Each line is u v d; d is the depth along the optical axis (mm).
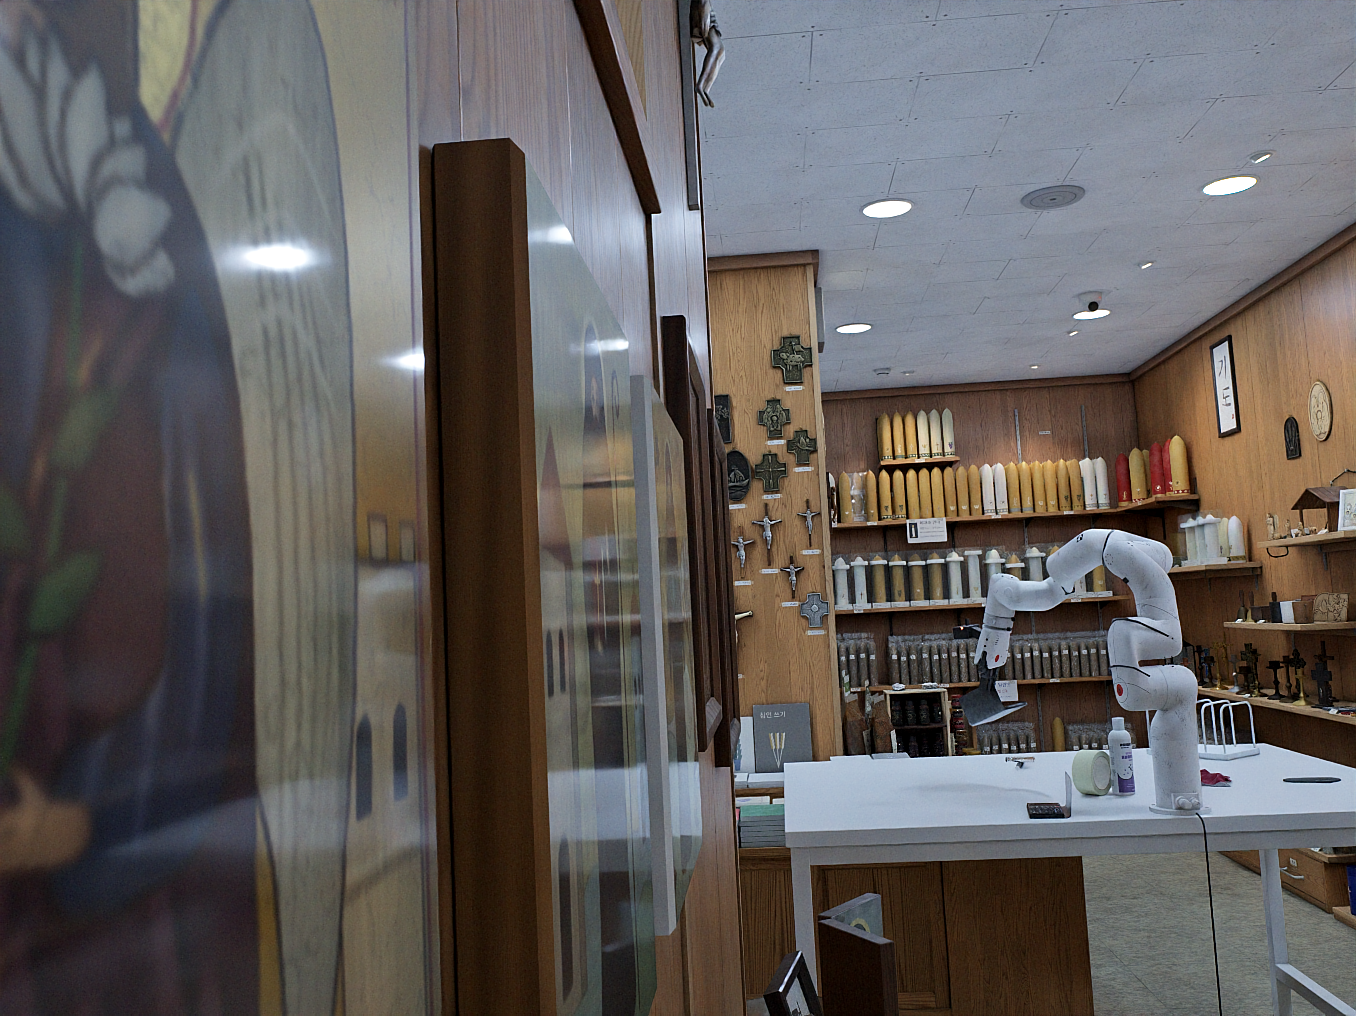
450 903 256
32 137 86
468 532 265
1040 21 2851
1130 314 5931
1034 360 6975
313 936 128
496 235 271
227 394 115
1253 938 4342
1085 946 3567
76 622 88
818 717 4449
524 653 261
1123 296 5561
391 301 169
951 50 2981
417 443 178
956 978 3591
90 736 89
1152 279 5281
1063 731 7195
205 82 114
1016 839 2450
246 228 122
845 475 7411
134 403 98
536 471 268
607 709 356
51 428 86
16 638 81
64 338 89
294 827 125
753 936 3693
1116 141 3637
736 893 1587
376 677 154
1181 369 6661
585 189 530
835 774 3303
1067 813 2524
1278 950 3377
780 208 4102
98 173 95
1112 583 7435
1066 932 3576
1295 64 3152
